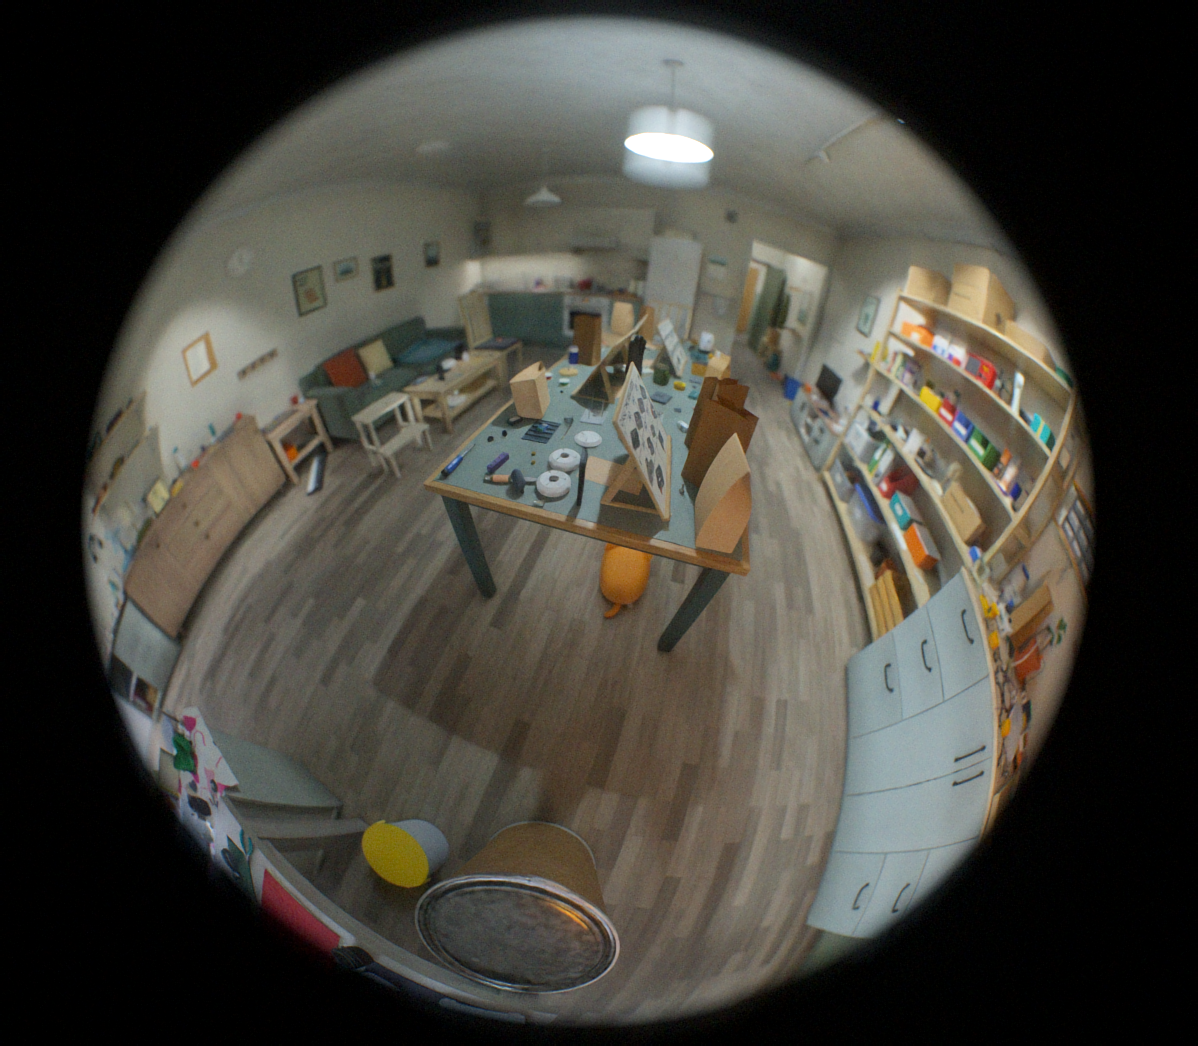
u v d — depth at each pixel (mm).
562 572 1578
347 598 1336
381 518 1745
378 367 2410
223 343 895
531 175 2292
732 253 2754
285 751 683
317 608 1258
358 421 1725
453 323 3755
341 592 1354
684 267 2693
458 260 3192
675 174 1957
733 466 641
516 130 1020
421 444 2320
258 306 1067
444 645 1254
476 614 1379
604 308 3379
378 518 1743
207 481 988
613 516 841
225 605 1072
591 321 1454
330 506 1786
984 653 330
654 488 790
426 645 1241
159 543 554
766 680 1193
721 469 689
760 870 544
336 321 1991
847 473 1950
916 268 696
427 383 2222
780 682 1179
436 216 2359
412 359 2638
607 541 900
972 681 339
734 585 1564
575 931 206
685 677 1223
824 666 1210
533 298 3515
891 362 1334
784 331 4293
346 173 820
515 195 2732
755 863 578
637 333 1799
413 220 2105
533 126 981
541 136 1184
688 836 728
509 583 1512
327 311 1826
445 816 733
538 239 3036
